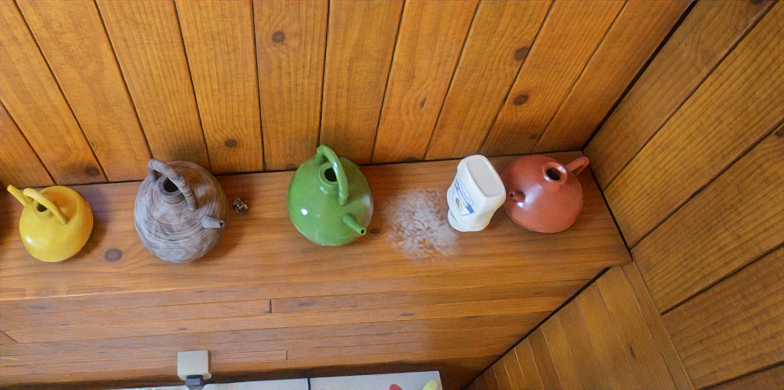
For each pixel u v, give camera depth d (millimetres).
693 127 719
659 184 788
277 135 900
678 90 739
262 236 918
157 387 1407
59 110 825
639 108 817
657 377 823
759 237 634
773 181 612
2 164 936
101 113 835
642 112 812
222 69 767
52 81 772
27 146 896
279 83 796
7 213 974
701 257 721
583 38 746
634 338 869
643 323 845
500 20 713
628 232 863
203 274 887
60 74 762
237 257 900
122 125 861
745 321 662
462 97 838
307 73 780
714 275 702
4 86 777
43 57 738
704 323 725
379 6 686
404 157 969
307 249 900
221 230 845
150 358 1273
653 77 784
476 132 915
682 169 743
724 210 680
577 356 1037
